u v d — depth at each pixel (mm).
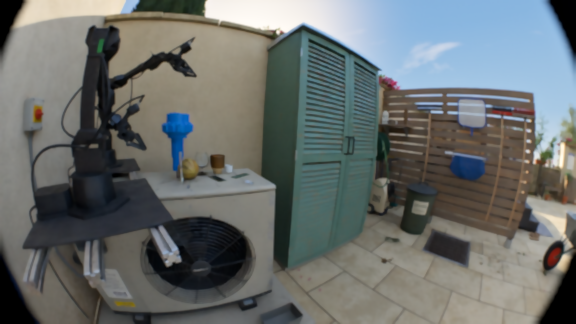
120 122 426
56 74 245
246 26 1168
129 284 389
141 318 376
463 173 1240
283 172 1156
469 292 510
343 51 1157
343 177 1314
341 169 1286
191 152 1142
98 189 231
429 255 1148
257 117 1385
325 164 1207
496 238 903
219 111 1214
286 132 1115
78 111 541
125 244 402
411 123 2045
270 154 1314
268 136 1339
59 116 348
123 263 387
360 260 1290
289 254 1120
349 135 1288
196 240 686
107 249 351
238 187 654
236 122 1298
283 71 1135
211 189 600
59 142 367
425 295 709
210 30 1050
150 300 437
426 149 1865
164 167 1042
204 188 601
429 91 1749
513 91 669
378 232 1746
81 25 295
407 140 2116
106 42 197
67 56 289
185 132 649
